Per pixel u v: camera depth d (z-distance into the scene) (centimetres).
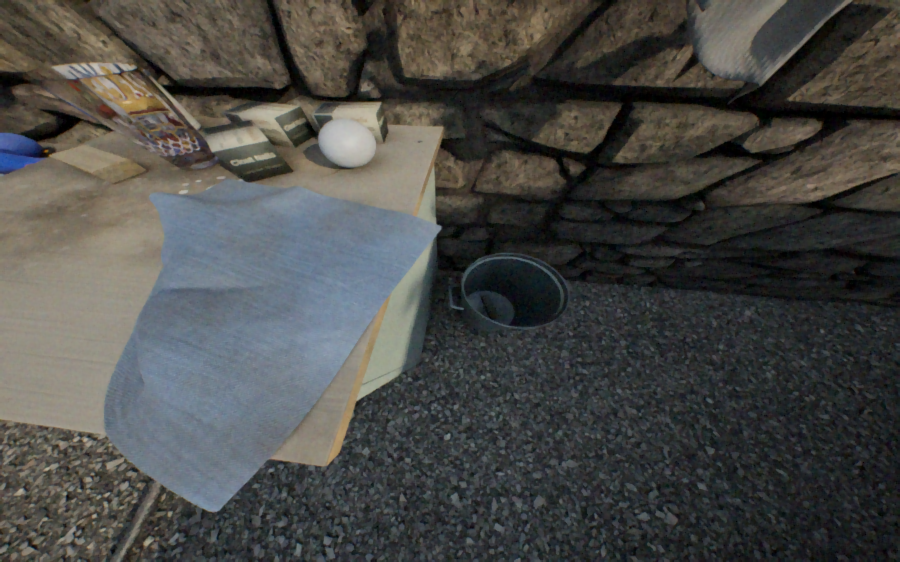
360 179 27.0
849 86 31.0
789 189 47.6
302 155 30.7
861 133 36.5
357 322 15.6
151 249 20.2
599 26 29.0
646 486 65.6
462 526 61.1
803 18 18.8
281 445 11.7
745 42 20.6
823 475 66.8
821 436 72.0
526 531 60.0
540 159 48.1
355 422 75.3
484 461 69.1
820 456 69.2
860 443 71.4
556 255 88.2
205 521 61.2
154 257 19.6
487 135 44.1
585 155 49.1
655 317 98.0
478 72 34.3
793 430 73.4
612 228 67.3
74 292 17.4
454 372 84.7
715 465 68.3
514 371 84.7
